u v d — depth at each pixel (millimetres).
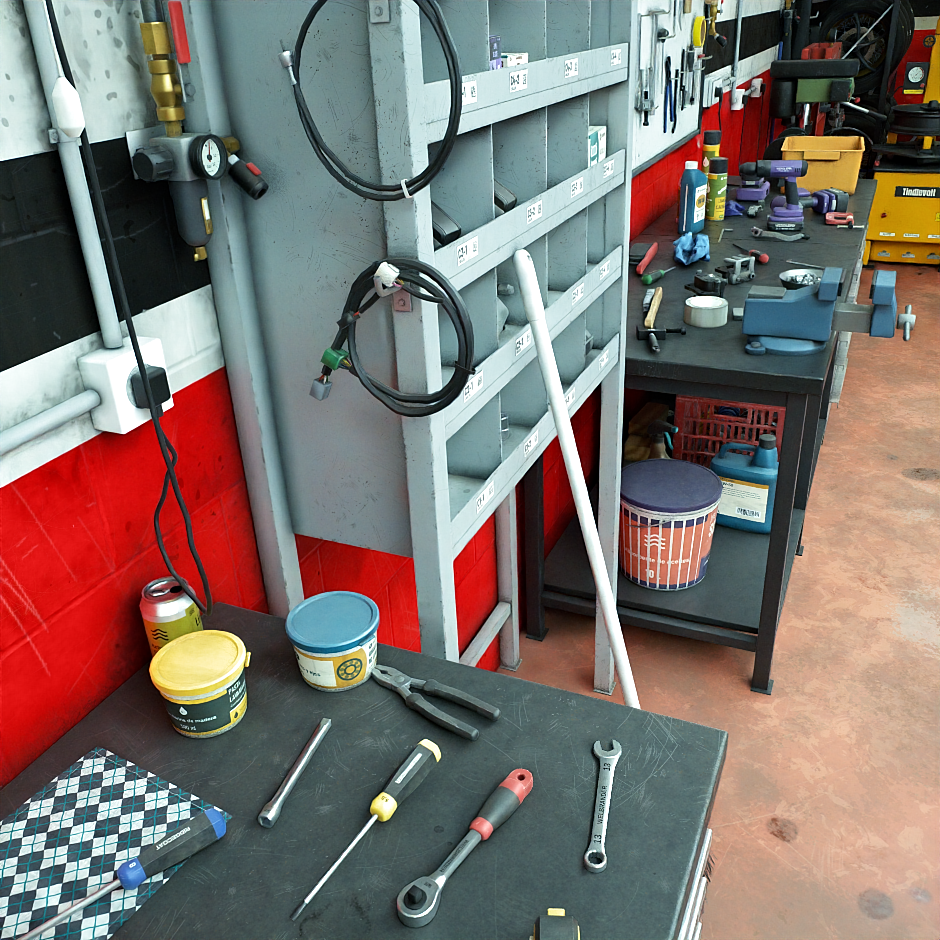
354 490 1258
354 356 1068
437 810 921
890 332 1946
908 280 5431
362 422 1201
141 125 1016
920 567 2768
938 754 2097
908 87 5750
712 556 2582
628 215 1803
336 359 1070
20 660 974
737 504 2663
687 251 2713
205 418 1190
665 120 3086
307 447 1259
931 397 3893
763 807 1983
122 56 977
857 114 7039
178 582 1084
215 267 1143
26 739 998
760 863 1856
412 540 1206
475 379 1230
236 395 1223
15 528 943
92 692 1079
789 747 2136
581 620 2606
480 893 833
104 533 1058
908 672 2350
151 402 865
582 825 896
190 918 823
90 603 1054
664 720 1021
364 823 910
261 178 1061
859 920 1734
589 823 898
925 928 1713
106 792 960
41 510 970
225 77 1061
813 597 2656
